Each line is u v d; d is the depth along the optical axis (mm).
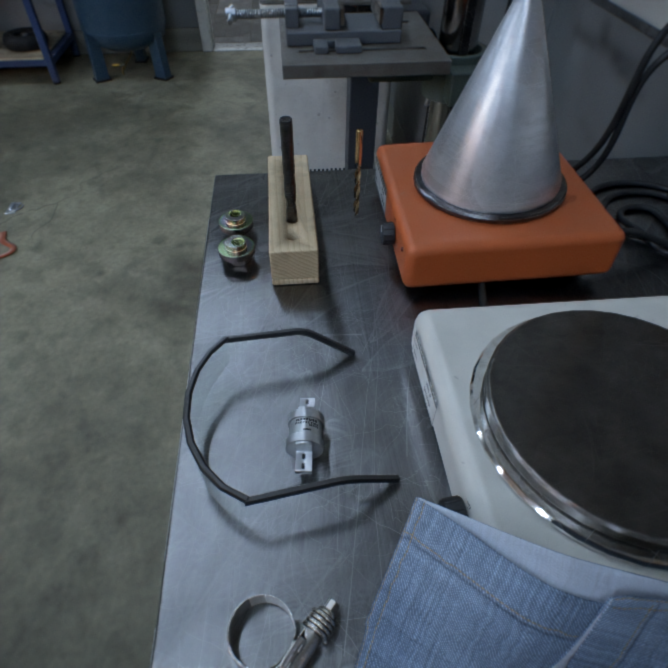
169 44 3602
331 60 836
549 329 393
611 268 563
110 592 1170
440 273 509
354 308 518
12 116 2902
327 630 304
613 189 676
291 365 466
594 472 310
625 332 391
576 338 386
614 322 398
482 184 497
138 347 1689
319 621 307
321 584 337
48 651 1089
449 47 928
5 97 3085
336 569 344
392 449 407
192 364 467
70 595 1165
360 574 341
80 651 1089
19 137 2724
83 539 1253
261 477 390
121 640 1103
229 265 566
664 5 739
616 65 853
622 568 289
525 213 507
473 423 352
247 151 2620
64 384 1583
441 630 294
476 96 477
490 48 461
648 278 551
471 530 291
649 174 703
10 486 1349
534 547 272
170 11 3458
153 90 3161
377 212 638
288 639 315
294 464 397
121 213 2230
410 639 301
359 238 601
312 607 327
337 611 326
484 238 494
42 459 1404
